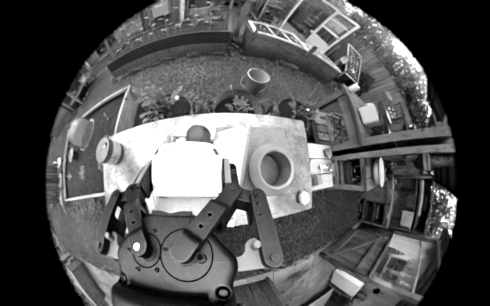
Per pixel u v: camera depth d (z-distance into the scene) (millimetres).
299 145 531
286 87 1345
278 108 846
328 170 886
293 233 1432
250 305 868
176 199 117
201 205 125
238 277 1237
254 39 801
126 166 308
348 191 1817
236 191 88
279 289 1451
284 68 1342
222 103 820
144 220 55
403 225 888
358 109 603
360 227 1967
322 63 1110
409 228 709
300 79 1435
